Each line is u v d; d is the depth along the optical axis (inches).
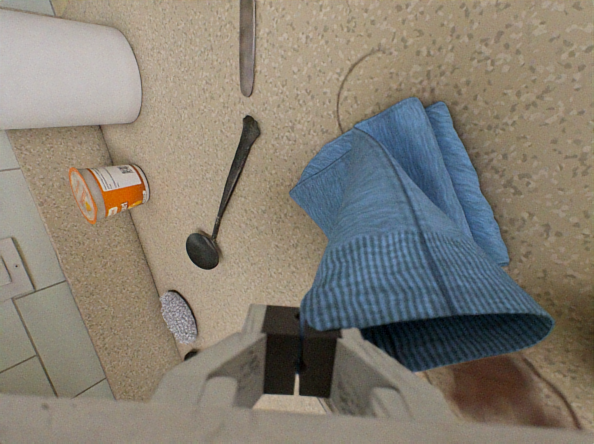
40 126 11.77
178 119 12.02
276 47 8.16
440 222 4.31
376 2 6.30
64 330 15.88
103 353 16.60
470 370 7.37
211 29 9.46
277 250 10.60
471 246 4.14
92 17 13.92
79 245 16.02
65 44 10.85
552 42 4.86
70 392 15.95
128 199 14.64
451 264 3.69
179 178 13.30
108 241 17.03
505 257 5.84
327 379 3.04
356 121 7.35
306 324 3.13
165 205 14.88
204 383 2.16
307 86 7.91
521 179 5.64
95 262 16.52
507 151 5.65
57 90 10.90
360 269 3.59
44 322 15.30
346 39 6.91
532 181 5.55
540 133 5.28
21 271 14.64
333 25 7.01
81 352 16.38
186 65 10.73
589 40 4.61
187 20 10.02
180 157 12.75
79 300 15.91
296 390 12.45
